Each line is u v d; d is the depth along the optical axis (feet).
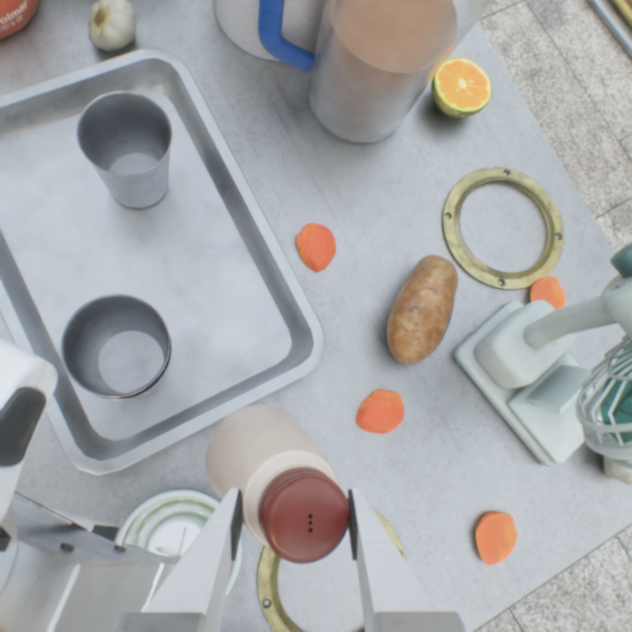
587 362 1.898
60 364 1.622
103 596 0.868
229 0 1.767
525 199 1.985
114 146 1.691
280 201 1.837
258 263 1.772
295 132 1.894
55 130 1.761
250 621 1.576
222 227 1.785
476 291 1.885
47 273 1.672
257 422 1.056
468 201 1.947
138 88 1.823
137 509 1.515
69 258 1.690
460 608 1.674
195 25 1.913
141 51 1.756
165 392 1.658
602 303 1.315
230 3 1.774
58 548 0.840
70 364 1.312
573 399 1.644
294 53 1.731
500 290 1.900
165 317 1.701
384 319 1.814
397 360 1.794
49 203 1.713
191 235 1.764
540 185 1.994
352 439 1.722
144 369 1.569
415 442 1.751
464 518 1.729
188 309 1.717
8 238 1.674
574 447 1.735
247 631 1.570
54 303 1.658
